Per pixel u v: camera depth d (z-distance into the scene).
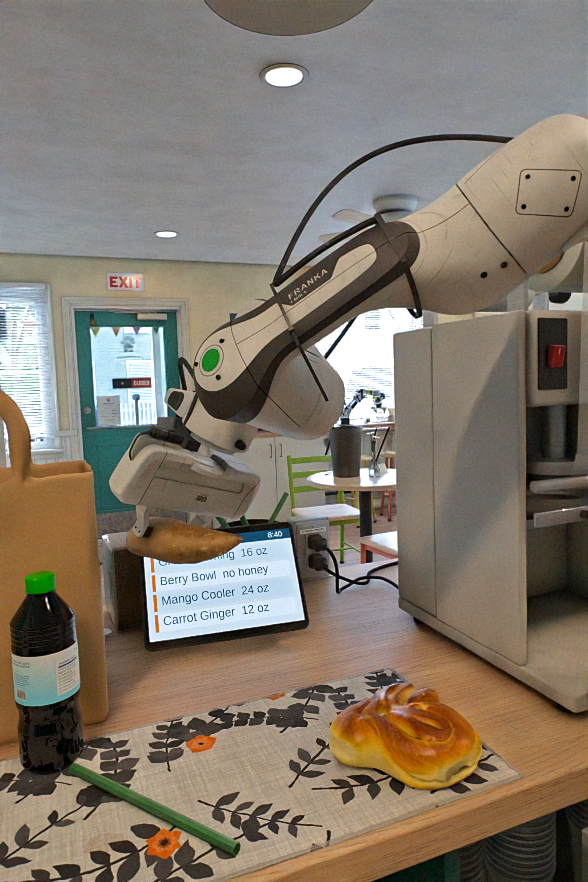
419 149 3.044
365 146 2.980
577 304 5.376
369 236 0.538
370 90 2.414
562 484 0.738
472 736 0.600
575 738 0.657
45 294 5.028
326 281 0.545
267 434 5.318
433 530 0.908
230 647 0.920
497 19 1.969
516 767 0.611
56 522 0.689
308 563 1.211
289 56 2.144
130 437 5.471
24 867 0.503
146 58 2.124
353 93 2.434
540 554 0.985
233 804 0.570
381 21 1.957
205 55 2.118
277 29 0.969
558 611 0.926
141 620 1.001
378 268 0.523
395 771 0.588
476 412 0.799
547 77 2.361
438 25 1.990
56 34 1.963
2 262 4.903
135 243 4.751
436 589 0.910
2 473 0.794
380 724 0.614
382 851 0.524
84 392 5.300
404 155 3.117
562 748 0.640
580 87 2.452
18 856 0.515
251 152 3.004
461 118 2.702
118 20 1.901
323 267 0.554
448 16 1.943
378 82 2.352
